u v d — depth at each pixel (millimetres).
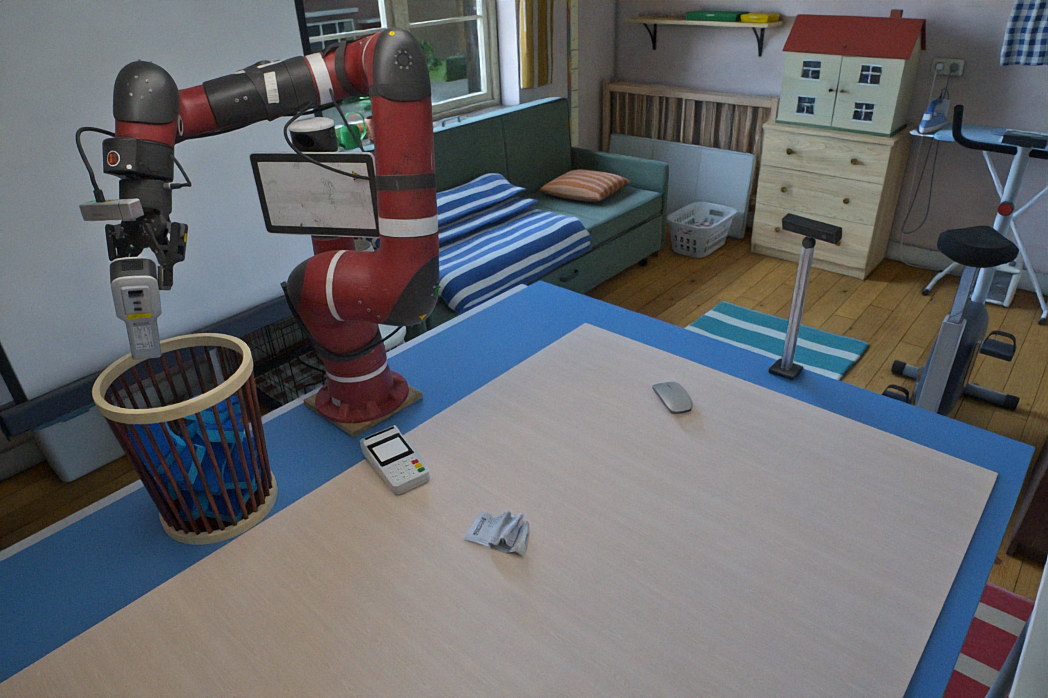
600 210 3771
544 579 1085
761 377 1564
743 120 4309
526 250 3145
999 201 3607
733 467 1296
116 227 1056
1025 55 2949
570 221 3382
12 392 1586
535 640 988
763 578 1065
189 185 1027
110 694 934
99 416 2626
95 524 1237
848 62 3502
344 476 1324
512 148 3917
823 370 3061
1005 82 3373
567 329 1802
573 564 1109
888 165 3537
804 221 1402
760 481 1259
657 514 1199
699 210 4499
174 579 1114
